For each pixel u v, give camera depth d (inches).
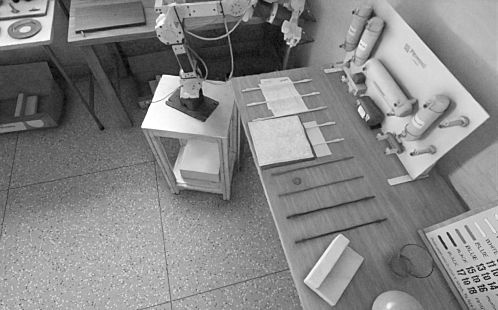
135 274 60.80
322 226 36.27
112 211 67.81
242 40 95.20
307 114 45.79
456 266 32.56
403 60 37.10
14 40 53.19
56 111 79.81
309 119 45.27
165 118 47.91
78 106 84.00
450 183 40.52
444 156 40.58
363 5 39.99
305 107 46.50
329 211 37.35
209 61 95.94
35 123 77.07
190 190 71.30
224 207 69.27
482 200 36.31
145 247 63.76
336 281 31.82
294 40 34.96
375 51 41.98
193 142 66.90
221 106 49.69
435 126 34.36
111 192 70.31
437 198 38.85
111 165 74.20
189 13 34.20
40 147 76.30
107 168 73.71
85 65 88.10
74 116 82.05
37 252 62.45
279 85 48.60
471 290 31.25
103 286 59.40
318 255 34.39
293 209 37.33
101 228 65.63
